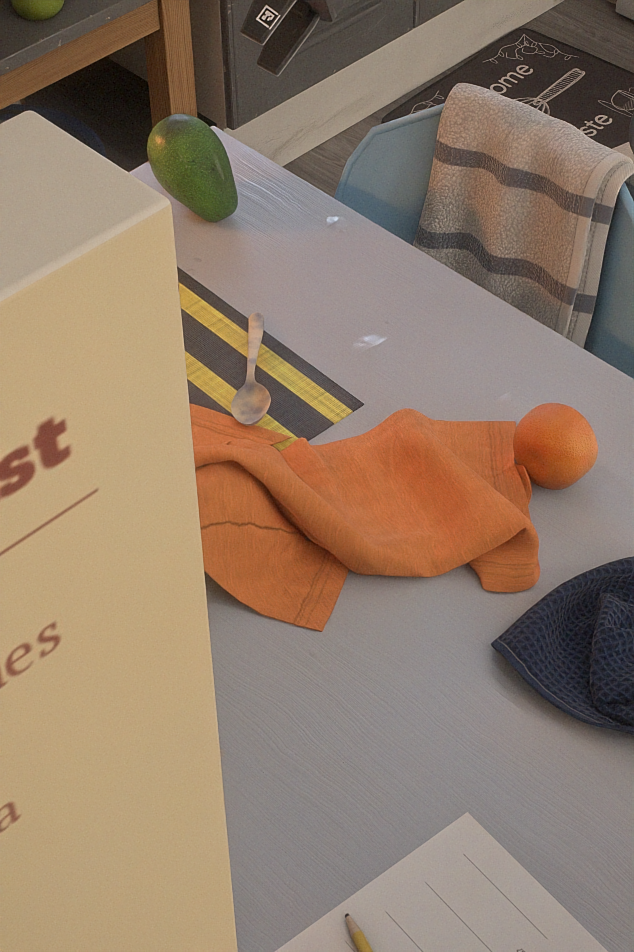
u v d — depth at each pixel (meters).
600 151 1.415
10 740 0.223
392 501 1.259
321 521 1.194
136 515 0.218
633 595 1.195
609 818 1.078
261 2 1.345
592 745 1.116
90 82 2.992
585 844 1.065
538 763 1.107
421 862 1.057
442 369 1.368
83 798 0.244
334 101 2.822
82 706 0.232
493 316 1.412
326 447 1.304
